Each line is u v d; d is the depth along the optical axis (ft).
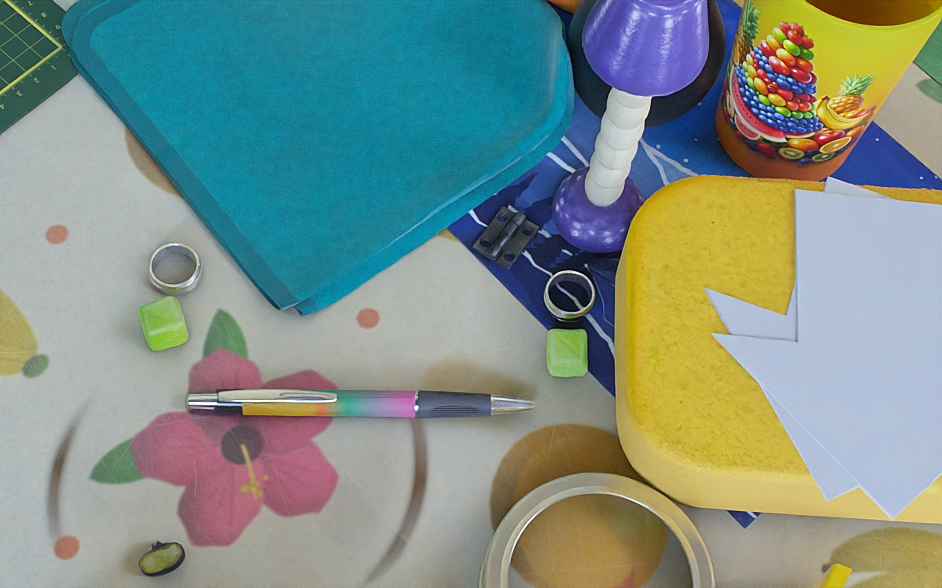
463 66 2.159
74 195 2.040
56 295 1.966
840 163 2.108
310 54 2.154
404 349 1.960
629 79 1.642
